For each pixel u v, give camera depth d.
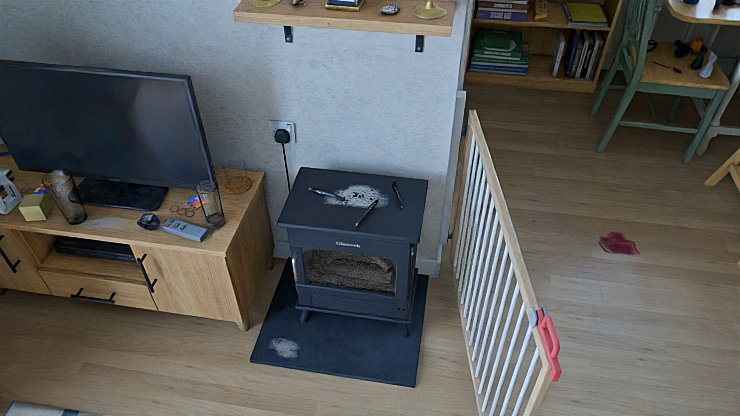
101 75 1.580
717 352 2.005
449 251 2.379
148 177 1.834
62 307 2.180
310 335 2.051
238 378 1.947
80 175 1.888
